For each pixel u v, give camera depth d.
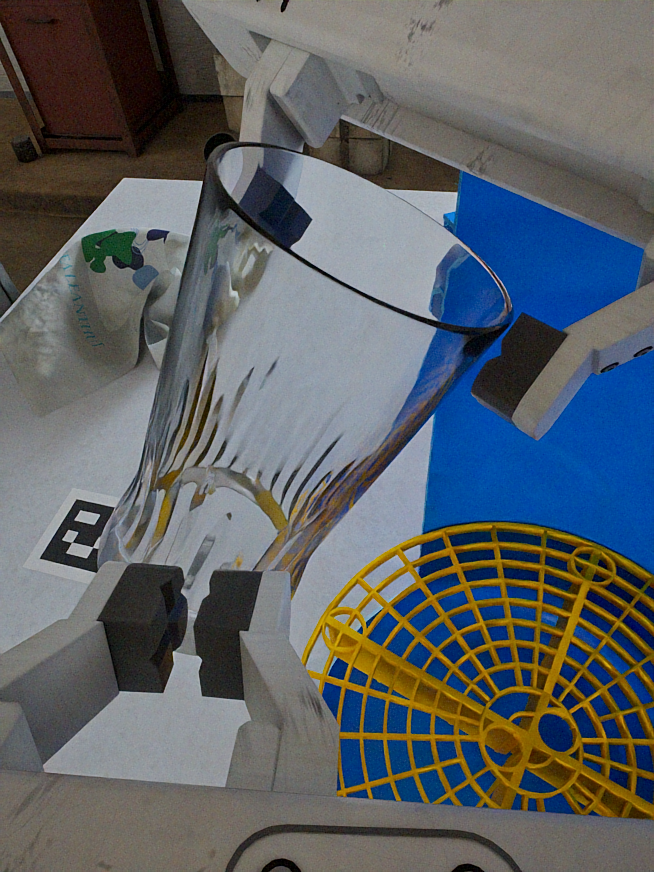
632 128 0.091
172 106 2.903
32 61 2.457
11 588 0.492
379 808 0.059
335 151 2.360
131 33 2.568
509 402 0.103
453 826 0.058
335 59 0.125
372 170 2.383
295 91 0.134
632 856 0.055
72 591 0.486
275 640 0.090
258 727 0.075
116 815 0.058
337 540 0.499
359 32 0.117
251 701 0.093
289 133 0.146
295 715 0.076
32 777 0.062
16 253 2.405
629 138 0.092
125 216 0.885
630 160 0.094
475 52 0.105
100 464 0.572
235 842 0.055
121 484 0.555
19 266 2.339
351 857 0.054
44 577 0.496
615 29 0.094
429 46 0.109
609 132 0.093
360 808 0.059
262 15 0.131
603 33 0.095
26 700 0.084
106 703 0.099
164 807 0.059
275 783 0.068
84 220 2.540
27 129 2.991
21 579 0.496
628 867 0.054
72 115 2.613
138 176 2.551
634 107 0.091
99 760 0.401
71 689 0.091
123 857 0.054
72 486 0.557
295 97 0.135
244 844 0.055
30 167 2.694
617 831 0.057
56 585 0.490
